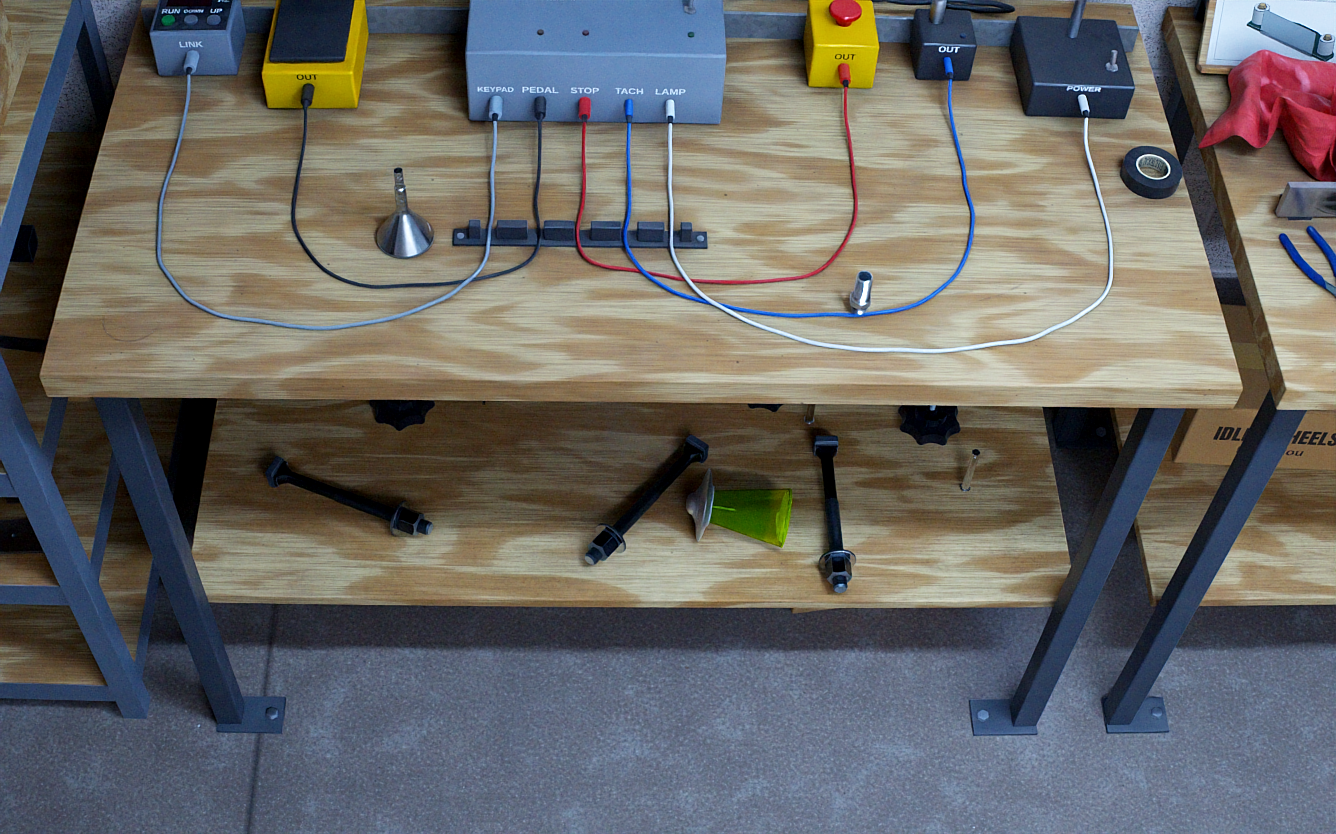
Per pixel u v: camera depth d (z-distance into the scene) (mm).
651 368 1799
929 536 2408
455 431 2479
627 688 2577
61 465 2313
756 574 2357
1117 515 2093
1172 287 1905
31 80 1998
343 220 1906
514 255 1885
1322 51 2119
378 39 2092
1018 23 2088
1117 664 2639
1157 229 1959
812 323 1846
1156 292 1899
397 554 2349
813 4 2062
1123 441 2525
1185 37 2173
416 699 2548
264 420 2474
